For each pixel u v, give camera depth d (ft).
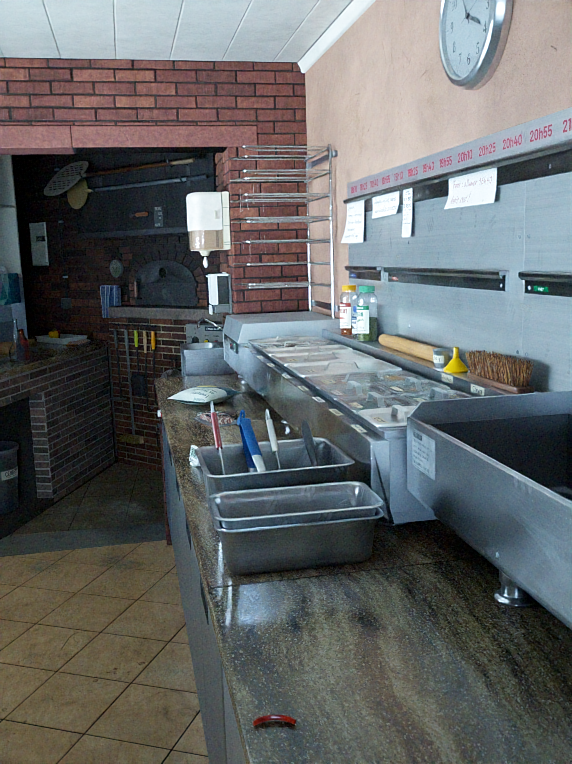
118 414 18.397
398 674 3.611
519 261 6.124
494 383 6.136
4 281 16.992
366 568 4.828
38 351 16.473
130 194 15.872
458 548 5.102
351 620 4.154
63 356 15.868
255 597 4.470
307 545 4.781
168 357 16.636
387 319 9.327
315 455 5.939
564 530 3.278
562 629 3.984
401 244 8.696
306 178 12.139
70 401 16.439
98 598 11.221
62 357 15.824
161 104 12.199
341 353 9.323
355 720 3.267
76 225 18.316
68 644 9.905
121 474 17.600
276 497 5.193
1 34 10.459
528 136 5.871
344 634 4.005
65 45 11.092
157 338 17.170
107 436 18.356
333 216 11.428
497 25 6.033
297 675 3.630
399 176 8.622
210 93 12.322
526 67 5.846
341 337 10.244
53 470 15.684
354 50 9.943
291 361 8.771
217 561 5.014
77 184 16.672
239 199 12.687
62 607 10.966
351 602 4.367
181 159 14.181
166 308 15.957
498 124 6.330
